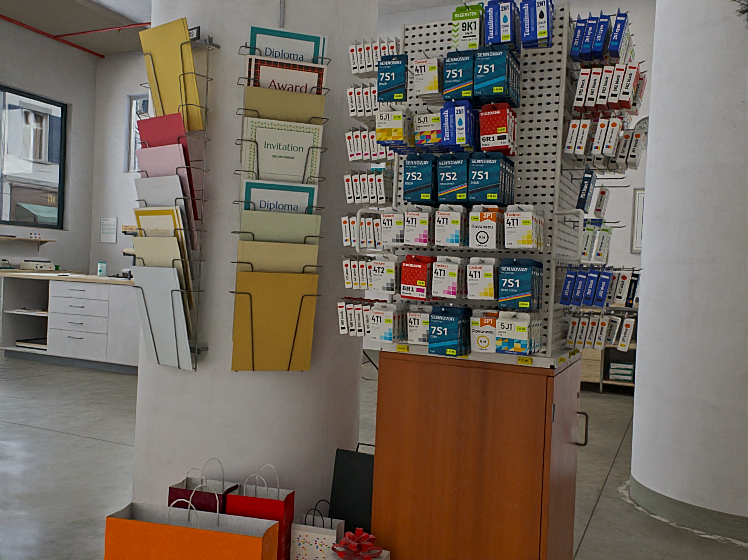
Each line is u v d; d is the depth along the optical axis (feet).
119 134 32.582
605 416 17.555
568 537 7.490
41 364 21.833
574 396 7.466
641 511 10.467
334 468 8.070
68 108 32.192
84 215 32.947
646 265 10.887
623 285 6.407
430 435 6.732
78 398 16.853
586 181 6.232
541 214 6.149
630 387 22.552
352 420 8.615
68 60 31.771
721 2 9.761
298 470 7.868
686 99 10.128
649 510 10.498
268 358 7.521
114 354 20.694
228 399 7.618
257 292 7.292
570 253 7.230
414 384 6.809
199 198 7.660
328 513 8.206
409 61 6.940
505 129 6.016
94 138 33.277
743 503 9.511
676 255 10.173
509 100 6.134
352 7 8.141
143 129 7.580
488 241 5.939
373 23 8.668
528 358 6.310
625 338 6.697
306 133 7.368
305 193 7.387
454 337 6.033
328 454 8.155
